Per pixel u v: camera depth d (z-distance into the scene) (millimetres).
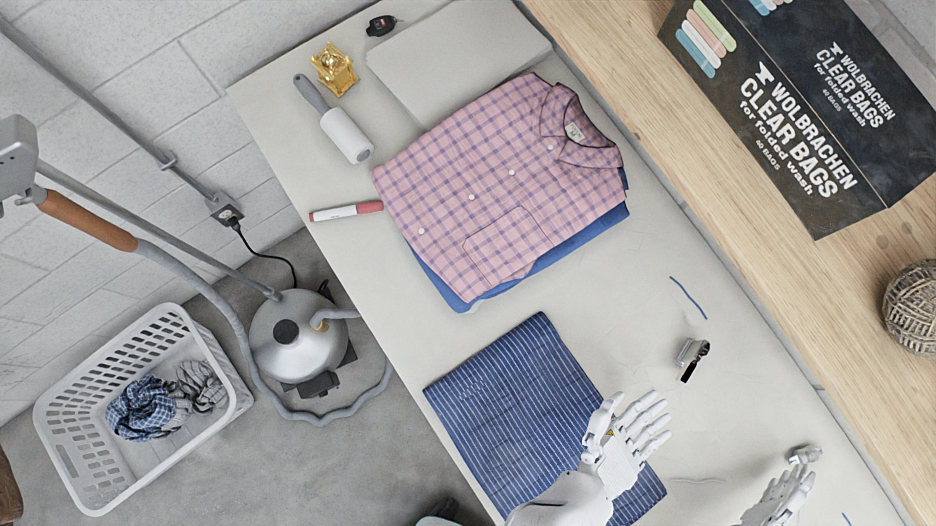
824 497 863
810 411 897
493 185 915
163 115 1040
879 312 453
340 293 1833
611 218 935
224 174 1341
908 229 471
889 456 424
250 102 1025
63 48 773
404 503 1679
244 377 1765
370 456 1712
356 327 1807
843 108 388
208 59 990
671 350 921
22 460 1686
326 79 988
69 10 727
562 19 517
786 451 882
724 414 897
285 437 1722
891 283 431
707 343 850
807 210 455
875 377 439
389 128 1013
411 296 940
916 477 419
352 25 1066
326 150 1002
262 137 1008
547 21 523
